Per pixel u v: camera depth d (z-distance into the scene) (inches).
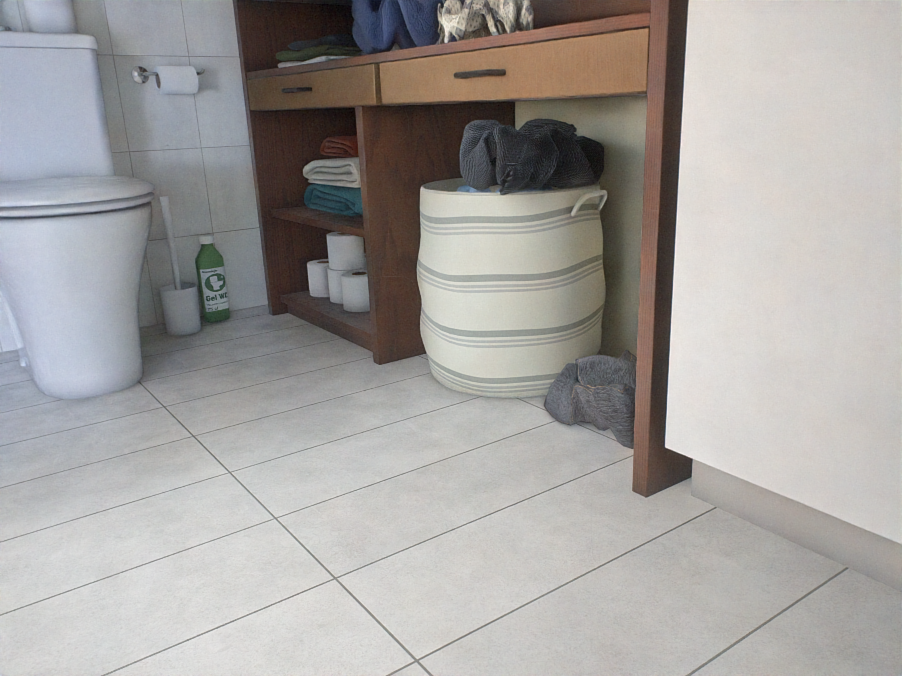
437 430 57.43
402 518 45.27
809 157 33.63
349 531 44.09
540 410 60.49
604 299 65.44
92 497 49.24
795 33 33.06
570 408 56.00
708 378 40.46
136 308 68.74
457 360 62.74
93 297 63.55
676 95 40.10
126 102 82.60
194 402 64.86
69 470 53.16
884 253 31.88
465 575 39.56
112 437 58.36
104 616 37.47
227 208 91.46
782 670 32.39
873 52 30.70
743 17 34.83
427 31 60.09
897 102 30.35
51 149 73.11
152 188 64.37
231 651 34.67
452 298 61.38
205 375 71.50
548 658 33.48
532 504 46.32
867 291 32.76
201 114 87.36
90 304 63.74
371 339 74.48
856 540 38.49
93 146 75.12
